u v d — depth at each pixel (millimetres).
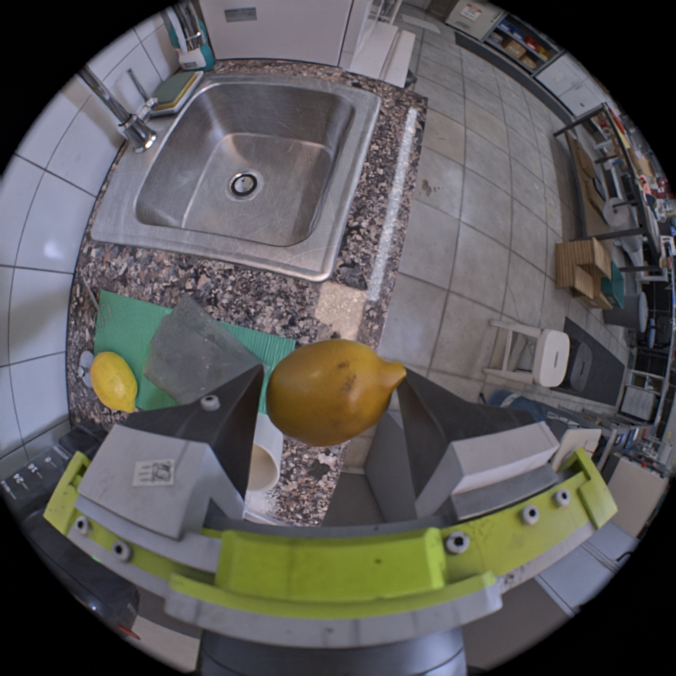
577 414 1355
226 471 63
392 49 341
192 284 313
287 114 372
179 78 222
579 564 171
